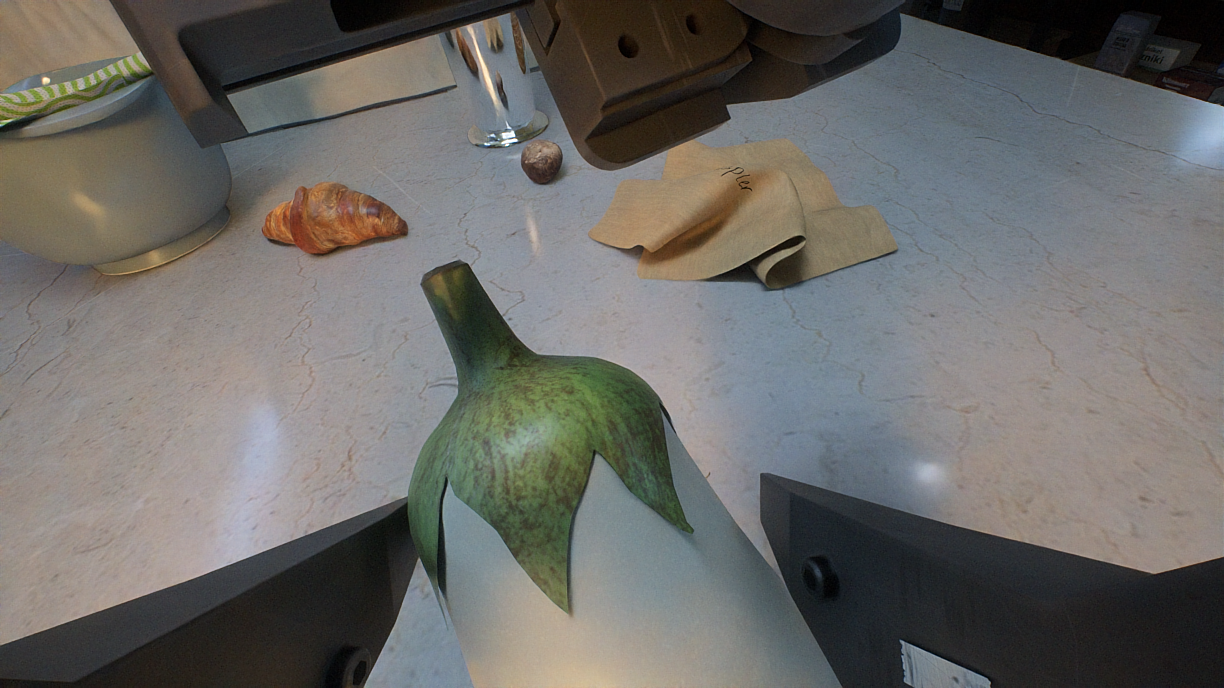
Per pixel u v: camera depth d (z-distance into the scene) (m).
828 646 0.075
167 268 0.504
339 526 0.076
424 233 0.491
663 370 0.328
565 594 0.067
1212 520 0.226
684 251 0.415
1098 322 0.312
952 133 0.501
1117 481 0.243
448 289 0.086
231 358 0.392
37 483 0.326
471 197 0.532
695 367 0.327
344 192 0.475
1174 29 2.242
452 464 0.074
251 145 0.729
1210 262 0.336
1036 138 0.475
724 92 0.117
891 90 0.591
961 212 0.408
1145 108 0.489
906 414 0.283
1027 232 0.381
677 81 0.077
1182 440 0.253
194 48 0.052
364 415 0.333
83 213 0.432
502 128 0.599
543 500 0.069
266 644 0.056
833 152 0.504
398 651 0.229
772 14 0.067
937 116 0.531
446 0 0.065
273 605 0.057
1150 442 0.254
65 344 0.433
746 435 0.286
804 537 0.080
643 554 0.071
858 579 0.067
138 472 0.322
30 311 0.478
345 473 0.302
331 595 0.067
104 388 0.385
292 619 0.060
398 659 0.226
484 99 0.571
